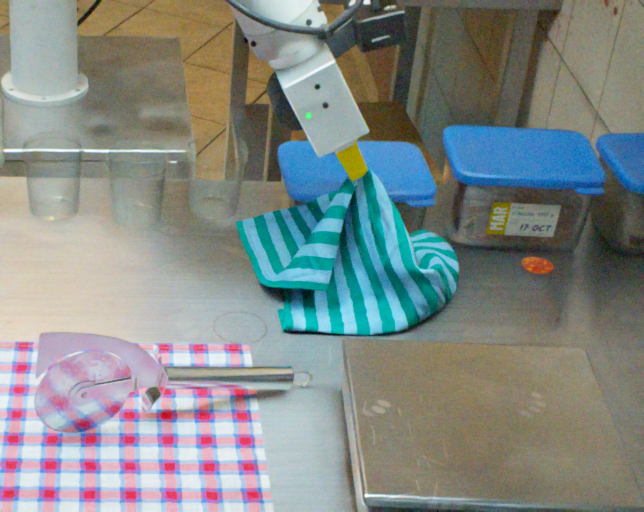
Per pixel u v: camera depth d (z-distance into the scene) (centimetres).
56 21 176.9
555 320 134.0
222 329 130.2
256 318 132.0
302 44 118.9
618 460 106.5
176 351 126.6
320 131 121.3
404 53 308.1
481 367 116.0
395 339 130.1
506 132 147.2
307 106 119.8
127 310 132.1
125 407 119.3
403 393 112.5
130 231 144.6
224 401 120.6
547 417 110.6
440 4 212.6
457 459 105.7
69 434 115.8
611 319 134.6
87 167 174.0
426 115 307.3
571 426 109.8
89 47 199.3
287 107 122.9
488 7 213.2
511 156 142.6
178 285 136.3
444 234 147.0
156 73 192.8
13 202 148.6
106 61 195.4
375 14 119.4
